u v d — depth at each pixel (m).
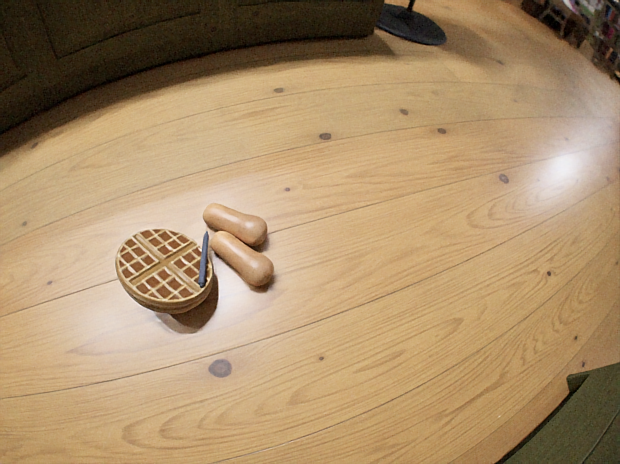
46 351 0.501
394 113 0.849
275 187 0.705
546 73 1.251
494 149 0.848
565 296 0.663
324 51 0.955
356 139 0.788
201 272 0.540
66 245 0.602
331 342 0.580
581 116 1.124
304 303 0.607
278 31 0.900
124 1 0.585
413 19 1.097
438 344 0.592
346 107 0.837
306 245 0.655
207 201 0.677
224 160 0.725
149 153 0.719
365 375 0.559
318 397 0.536
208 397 0.517
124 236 0.626
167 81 0.837
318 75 0.890
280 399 0.529
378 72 0.932
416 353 0.582
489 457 0.487
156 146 0.729
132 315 0.562
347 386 0.548
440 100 0.911
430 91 0.925
